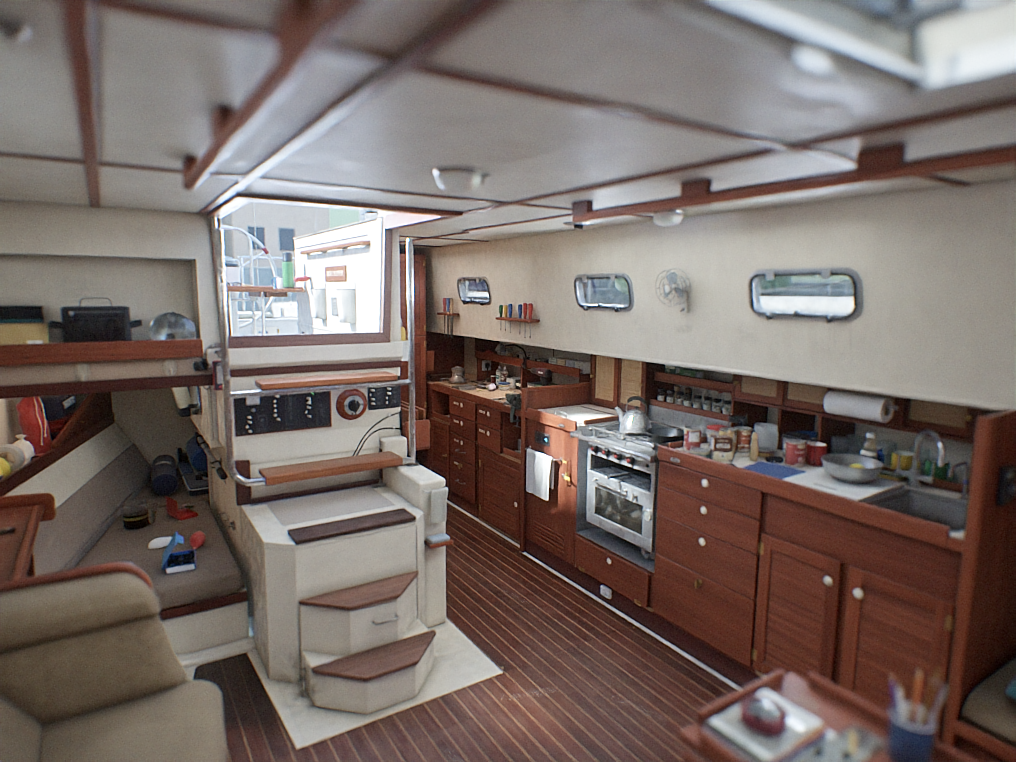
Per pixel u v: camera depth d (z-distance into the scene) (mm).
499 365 5351
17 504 2605
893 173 1384
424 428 3456
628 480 3209
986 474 1821
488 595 3397
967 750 1920
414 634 2725
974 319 1948
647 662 2797
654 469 3002
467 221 3027
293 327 6264
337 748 2256
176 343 2738
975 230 1885
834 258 2266
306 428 3146
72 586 1840
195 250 2794
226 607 2830
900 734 1189
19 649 1731
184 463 4357
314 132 1299
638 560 3145
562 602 3328
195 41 843
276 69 758
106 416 4060
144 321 2868
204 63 925
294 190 2119
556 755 2232
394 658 2515
